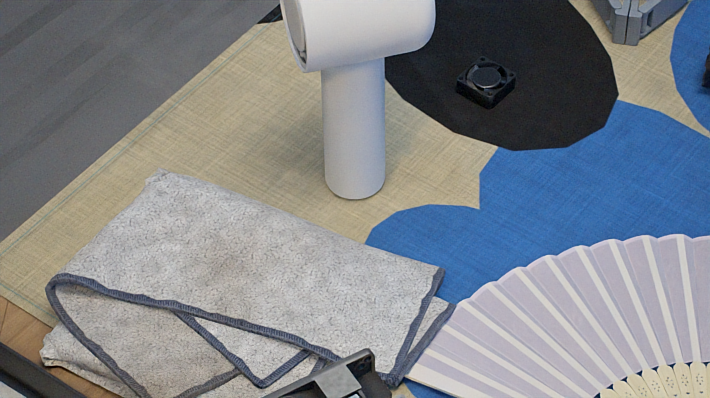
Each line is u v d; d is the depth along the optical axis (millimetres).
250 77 1288
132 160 1236
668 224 1195
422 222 1197
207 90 1279
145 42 2628
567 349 1123
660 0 1296
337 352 1101
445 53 1303
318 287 1121
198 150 1241
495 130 1252
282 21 1326
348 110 1146
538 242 1186
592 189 1216
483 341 1127
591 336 1127
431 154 1238
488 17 1327
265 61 1298
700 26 1320
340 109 1147
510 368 1111
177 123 1258
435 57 1300
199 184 1176
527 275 1161
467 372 1109
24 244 1187
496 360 1115
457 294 1157
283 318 1109
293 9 1091
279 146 1243
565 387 1102
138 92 2561
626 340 1124
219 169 1230
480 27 1320
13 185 2446
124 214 1152
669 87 1279
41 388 1092
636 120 1258
